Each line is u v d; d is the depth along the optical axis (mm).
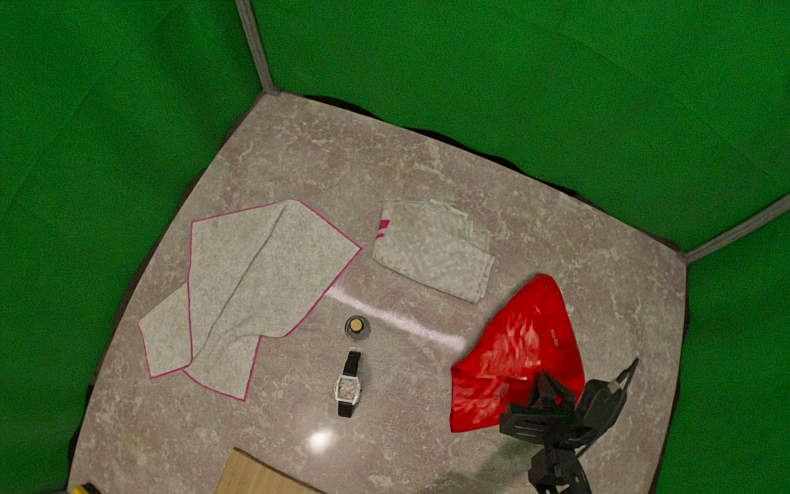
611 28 323
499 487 443
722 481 275
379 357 519
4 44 142
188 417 457
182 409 461
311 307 541
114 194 425
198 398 471
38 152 260
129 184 449
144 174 478
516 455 464
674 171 453
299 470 443
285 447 455
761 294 362
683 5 229
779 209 326
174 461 423
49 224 317
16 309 269
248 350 507
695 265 584
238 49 572
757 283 378
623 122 445
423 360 520
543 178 655
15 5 129
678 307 569
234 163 641
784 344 265
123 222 468
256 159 646
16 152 225
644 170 499
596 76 398
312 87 695
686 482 354
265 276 555
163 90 435
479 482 447
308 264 568
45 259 322
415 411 489
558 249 604
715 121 330
